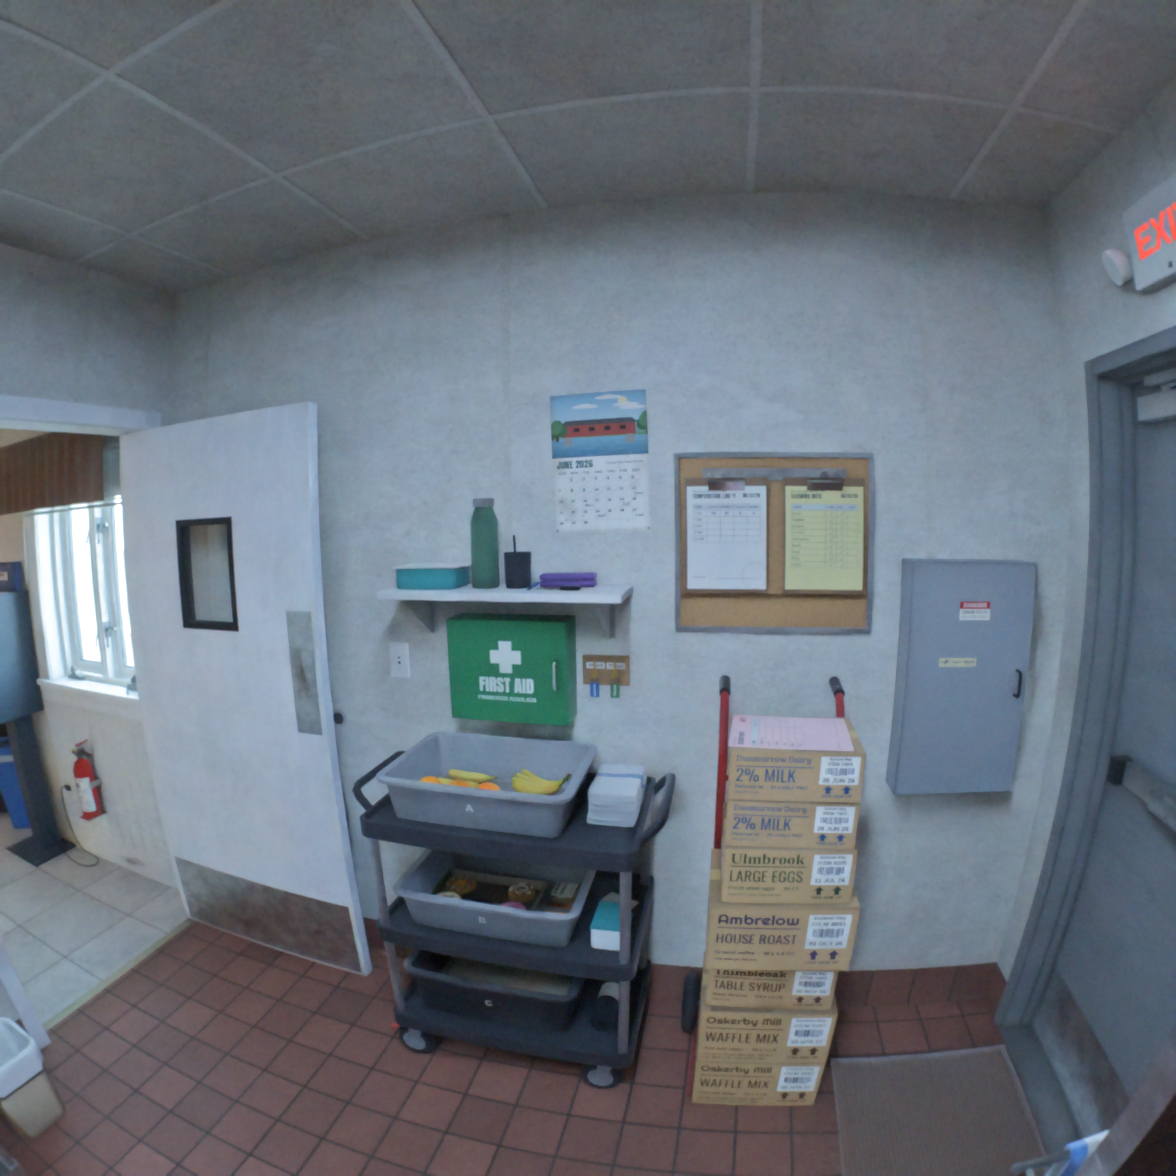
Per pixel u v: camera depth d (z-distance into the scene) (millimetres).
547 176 1530
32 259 1395
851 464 1627
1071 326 1377
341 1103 1404
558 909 1700
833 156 1348
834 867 1296
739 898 1349
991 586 1483
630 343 1727
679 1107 1440
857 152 1311
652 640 1812
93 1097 1142
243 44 828
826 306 1596
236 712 1970
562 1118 1415
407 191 1559
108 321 1769
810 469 1644
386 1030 1744
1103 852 1317
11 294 1348
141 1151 1014
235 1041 1578
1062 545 1516
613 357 1742
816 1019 1339
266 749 1958
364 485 1956
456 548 1910
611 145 1371
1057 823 1441
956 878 1682
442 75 1050
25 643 2428
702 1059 1417
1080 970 1281
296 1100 1383
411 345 1869
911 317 1545
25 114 762
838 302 1587
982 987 1682
